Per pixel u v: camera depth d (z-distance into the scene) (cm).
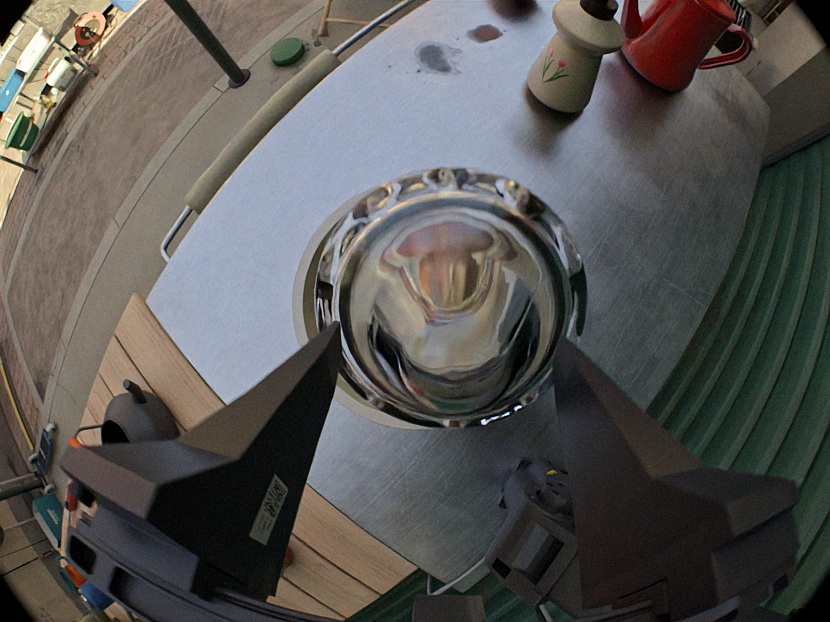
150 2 132.3
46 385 122.9
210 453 5.7
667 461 5.6
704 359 54.9
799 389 26.8
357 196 28.4
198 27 79.7
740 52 21.0
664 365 31.0
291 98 36.7
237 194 34.1
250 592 5.7
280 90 36.1
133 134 123.6
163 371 44.3
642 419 6.9
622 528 5.9
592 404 8.0
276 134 34.1
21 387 125.6
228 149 36.2
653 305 31.3
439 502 31.8
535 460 30.9
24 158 116.3
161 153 121.1
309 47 119.3
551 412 31.6
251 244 33.7
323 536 42.2
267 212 33.8
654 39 25.6
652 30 24.9
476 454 31.8
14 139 93.7
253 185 34.0
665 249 31.4
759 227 56.2
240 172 34.2
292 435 8.0
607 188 32.0
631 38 28.8
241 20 123.0
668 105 31.8
